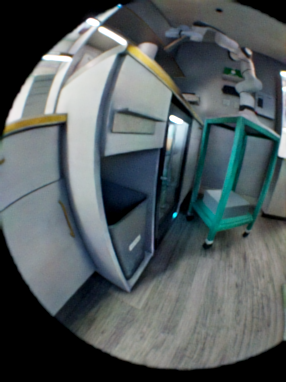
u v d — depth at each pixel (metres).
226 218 0.837
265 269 0.603
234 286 0.510
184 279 0.561
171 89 0.373
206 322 0.291
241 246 0.857
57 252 0.199
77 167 0.216
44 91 0.084
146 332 0.200
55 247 0.195
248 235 0.994
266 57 0.835
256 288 0.465
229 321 0.279
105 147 0.201
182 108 0.659
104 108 0.176
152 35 0.419
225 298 0.434
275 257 0.699
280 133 1.103
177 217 1.153
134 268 0.493
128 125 0.239
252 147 1.415
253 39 0.568
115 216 0.618
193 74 1.288
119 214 0.603
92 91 0.154
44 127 0.132
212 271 0.630
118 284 0.394
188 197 1.587
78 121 0.182
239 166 1.081
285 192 1.116
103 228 0.252
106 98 0.169
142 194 0.528
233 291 0.475
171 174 0.983
